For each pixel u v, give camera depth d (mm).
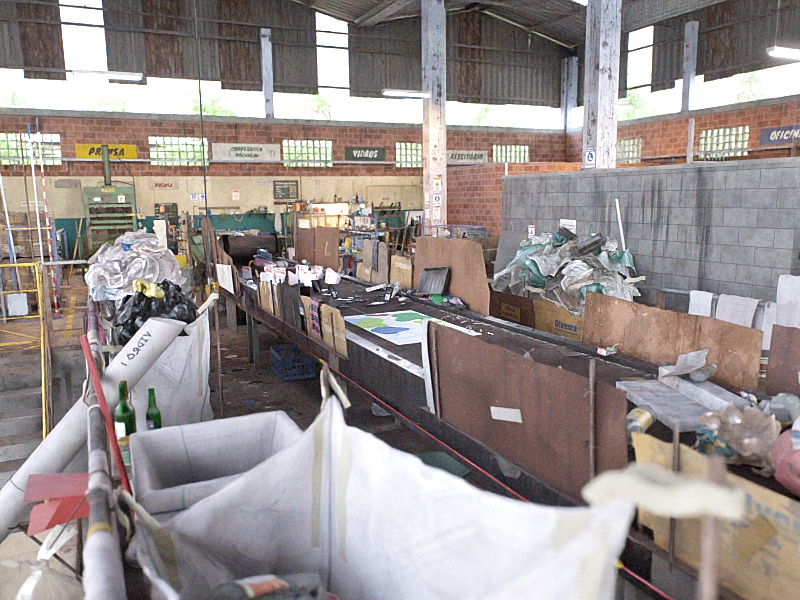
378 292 6367
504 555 1028
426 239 5796
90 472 1817
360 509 1678
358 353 3987
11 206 16654
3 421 7132
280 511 1820
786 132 16449
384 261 6627
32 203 16836
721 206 7036
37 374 7916
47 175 16920
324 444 1827
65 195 17151
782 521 1487
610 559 816
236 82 18847
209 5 18349
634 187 8133
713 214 7135
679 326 3317
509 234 7032
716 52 18427
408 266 6135
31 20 16466
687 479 755
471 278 5124
